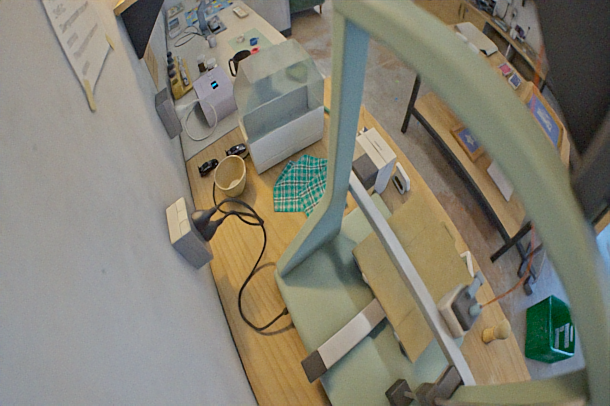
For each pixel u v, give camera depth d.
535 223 0.080
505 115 0.084
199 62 0.962
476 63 0.100
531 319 1.049
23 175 0.074
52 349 0.071
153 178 0.398
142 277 0.239
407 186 0.603
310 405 0.439
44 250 0.089
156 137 0.500
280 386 0.461
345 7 0.167
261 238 0.613
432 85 0.126
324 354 0.420
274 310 0.534
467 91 0.102
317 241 0.488
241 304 0.544
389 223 0.491
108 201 0.210
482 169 1.410
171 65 0.899
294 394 0.452
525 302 1.169
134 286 0.213
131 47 0.445
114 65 0.310
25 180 0.076
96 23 0.235
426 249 0.457
